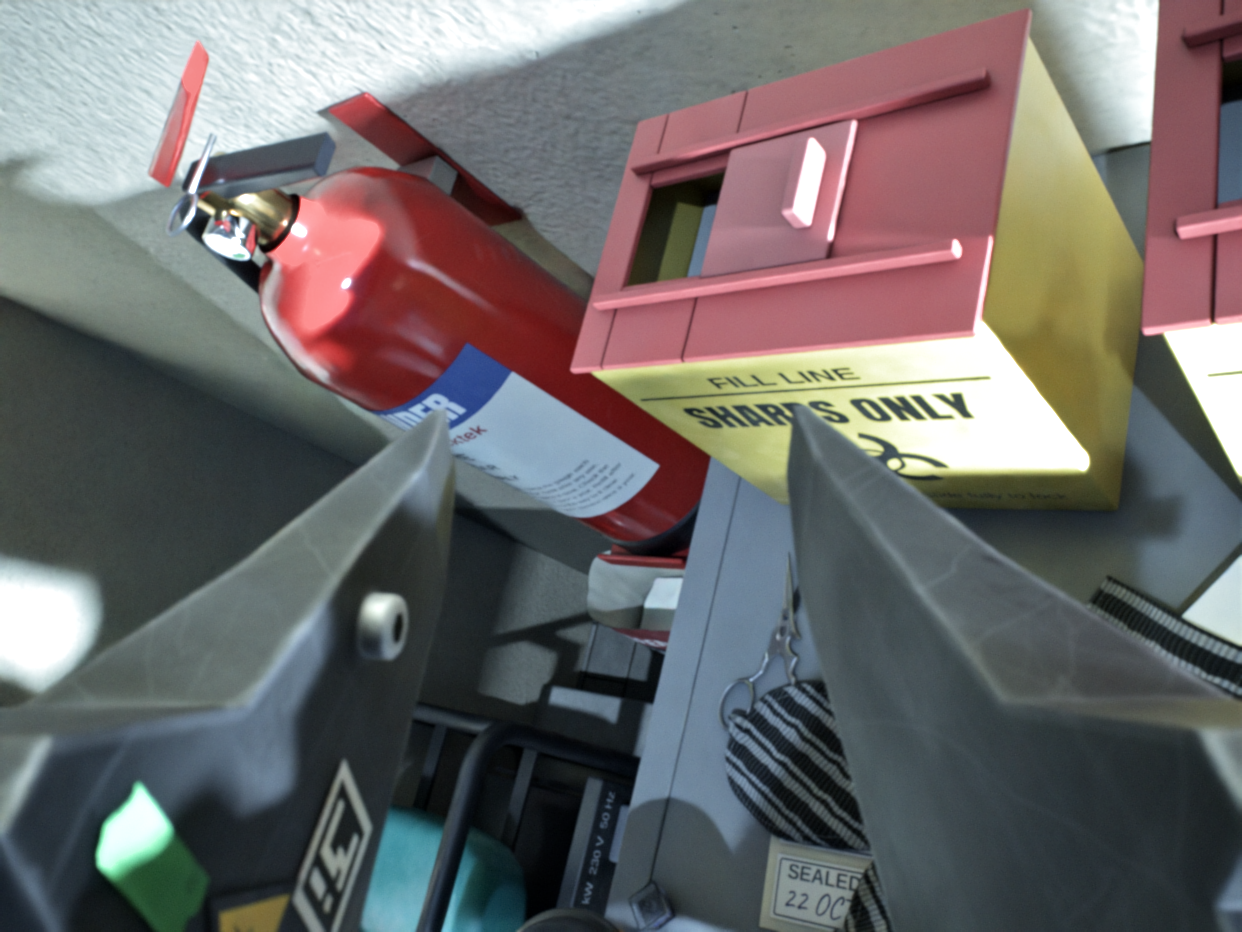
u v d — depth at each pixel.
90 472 1.282
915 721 0.090
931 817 0.088
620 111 0.589
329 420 1.371
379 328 0.600
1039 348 0.376
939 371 0.364
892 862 0.099
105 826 0.058
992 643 0.080
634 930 0.525
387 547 0.101
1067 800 0.066
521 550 1.832
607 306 0.437
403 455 0.113
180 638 0.082
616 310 0.438
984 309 0.338
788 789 0.493
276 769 0.080
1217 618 0.399
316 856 0.089
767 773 0.502
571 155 0.644
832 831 0.472
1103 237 0.432
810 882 0.474
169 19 0.611
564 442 0.711
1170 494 0.440
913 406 0.398
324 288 0.592
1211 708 0.066
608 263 0.451
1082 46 0.463
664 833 0.534
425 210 0.611
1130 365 0.462
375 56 0.597
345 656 0.092
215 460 1.404
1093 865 0.064
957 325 0.331
